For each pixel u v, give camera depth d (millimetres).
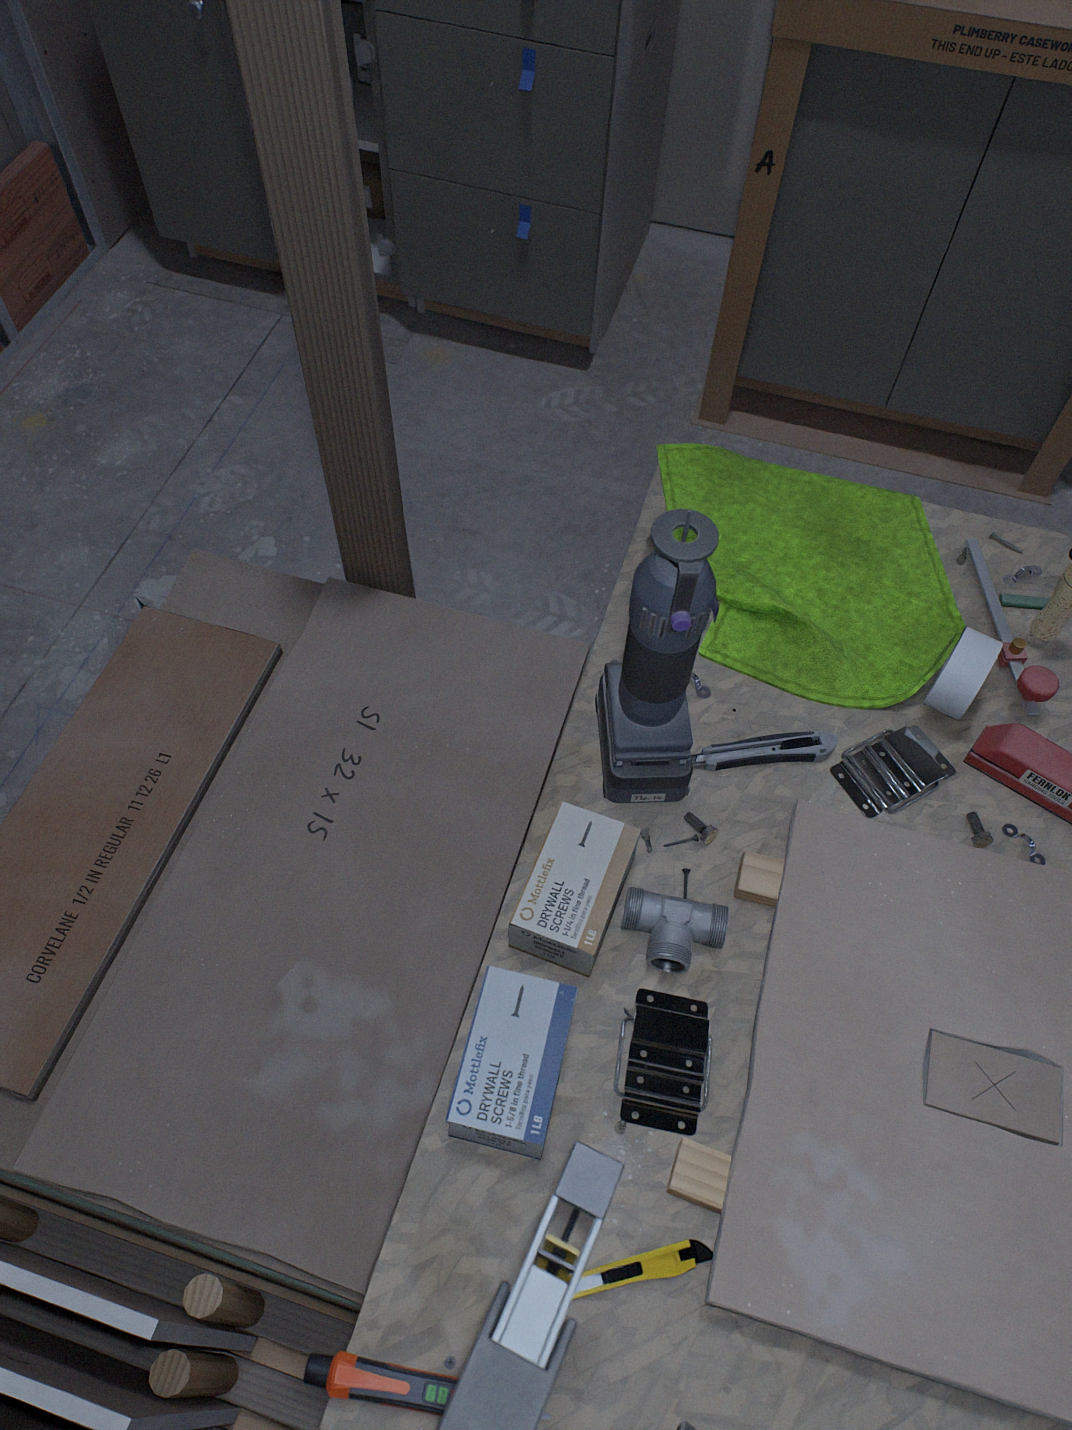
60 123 2419
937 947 847
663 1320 735
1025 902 869
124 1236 1267
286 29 875
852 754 982
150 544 2171
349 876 1236
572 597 2120
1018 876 882
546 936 824
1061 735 998
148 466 2289
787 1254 727
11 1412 1101
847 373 2219
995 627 1049
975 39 1637
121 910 1198
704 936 856
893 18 1647
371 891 1227
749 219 1982
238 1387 1163
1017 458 2351
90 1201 1062
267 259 2485
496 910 1217
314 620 1436
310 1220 1041
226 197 2379
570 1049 832
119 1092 1102
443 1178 780
